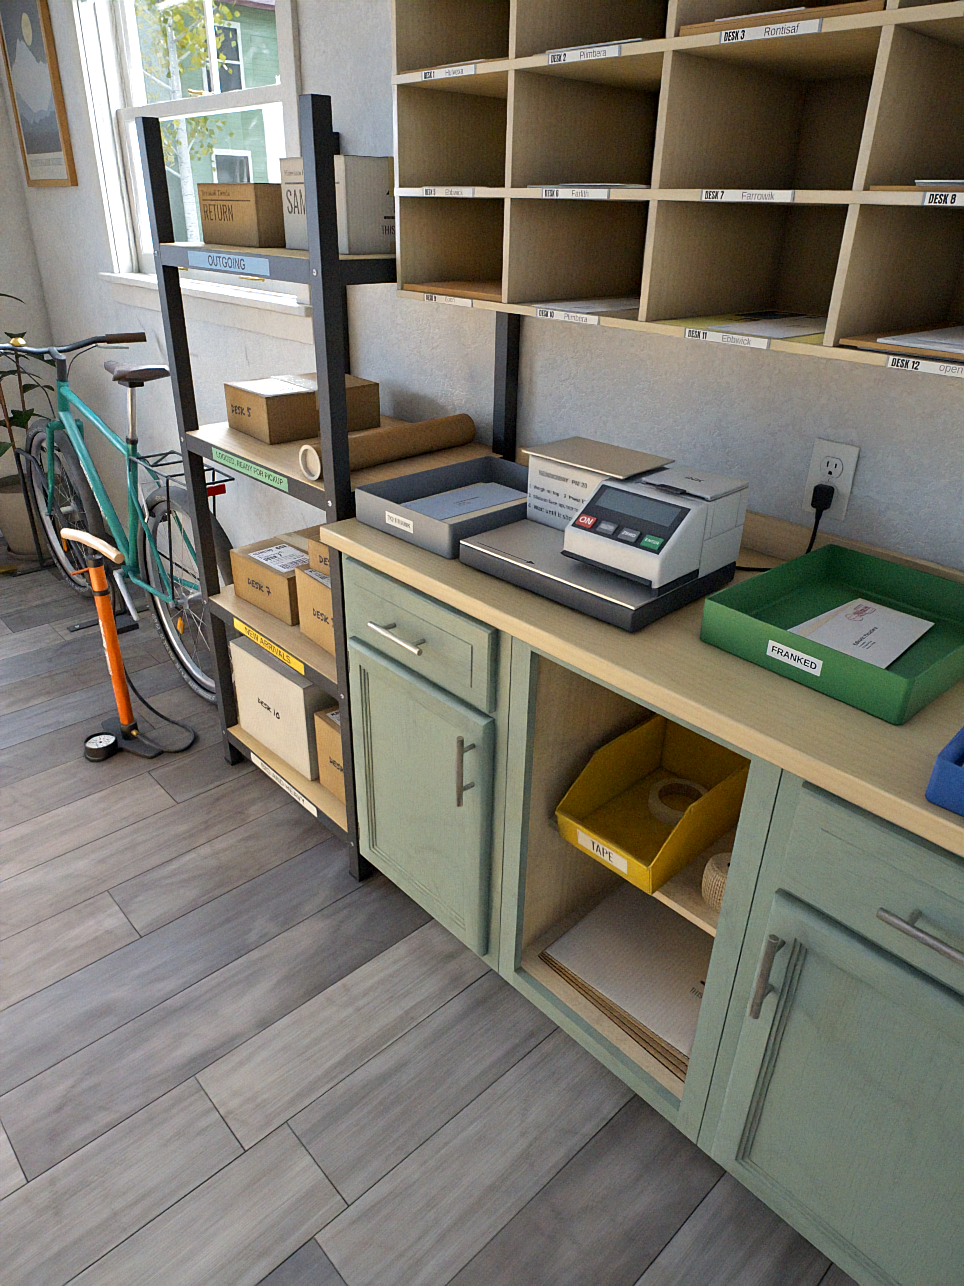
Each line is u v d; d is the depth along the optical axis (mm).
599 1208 1278
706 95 994
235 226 1604
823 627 1115
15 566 3390
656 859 1258
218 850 1969
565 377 1595
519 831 1359
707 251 1099
